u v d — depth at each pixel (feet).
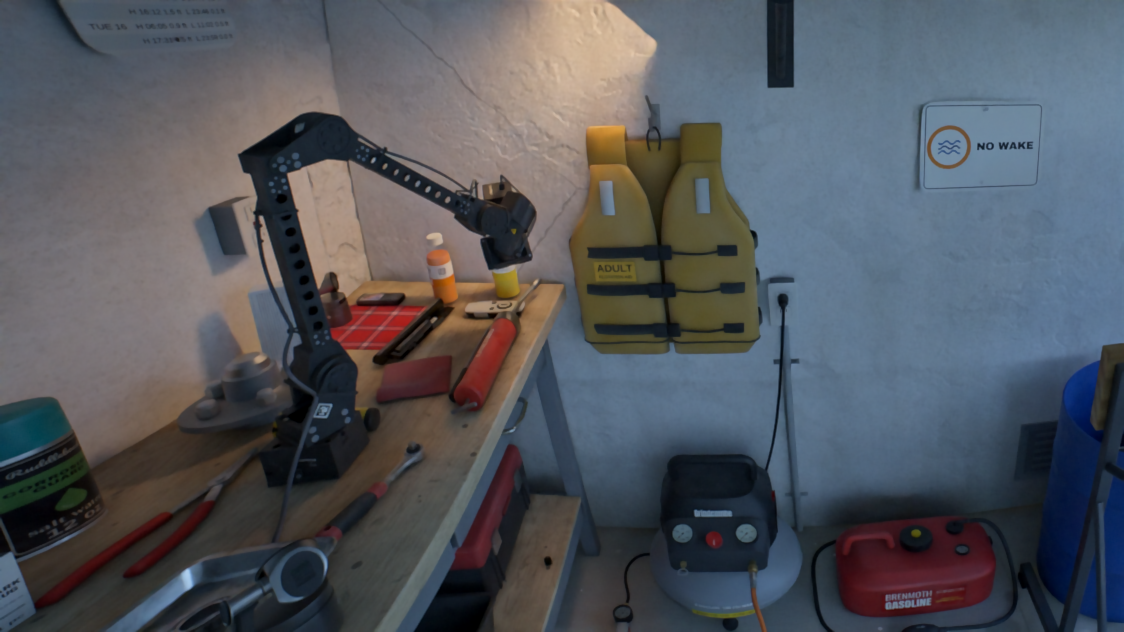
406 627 2.835
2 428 2.719
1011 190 6.093
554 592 4.680
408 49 4.935
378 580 2.597
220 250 3.765
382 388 3.757
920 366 6.410
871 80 5.657
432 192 3.747
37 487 2.813
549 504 5.595
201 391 3.666
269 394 3.393
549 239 5.555
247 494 3.024
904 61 5.659
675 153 5.408
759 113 5.582
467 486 3.214
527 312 5.028
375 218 5.225
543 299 5.252
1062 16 5.766
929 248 6.112
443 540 2.889
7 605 2.579
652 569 5.425
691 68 5.403
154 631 2.483
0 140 2.981
